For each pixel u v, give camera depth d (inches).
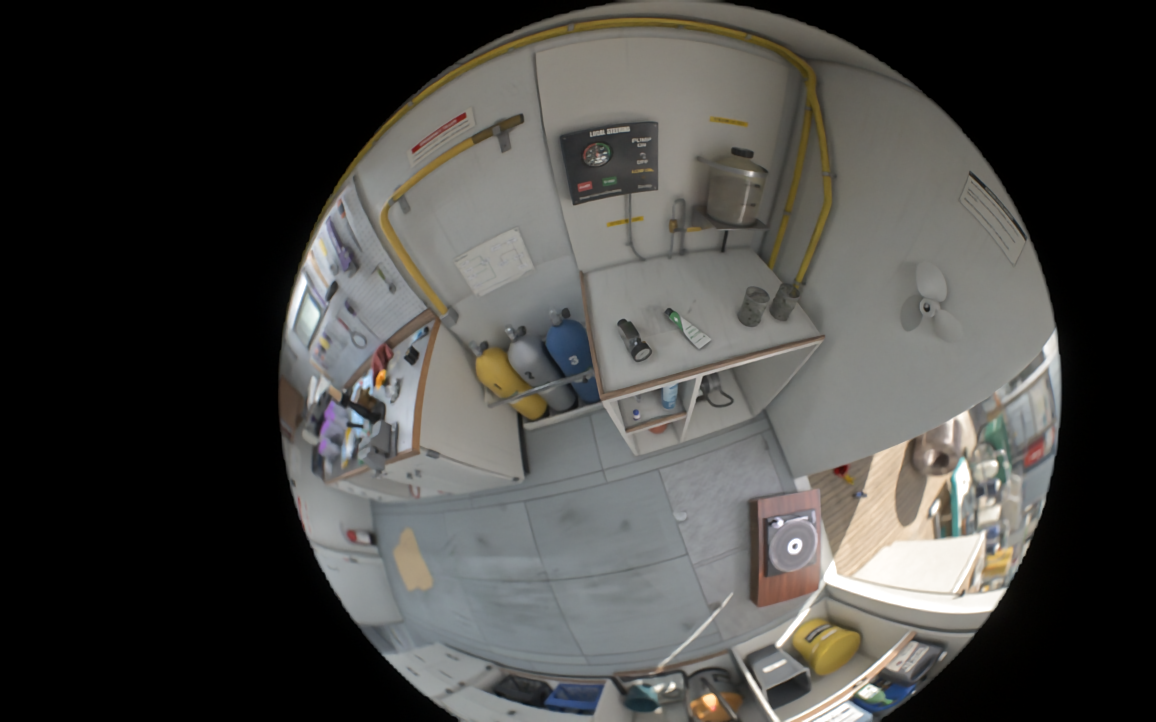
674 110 13.92
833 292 27.21
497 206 18.31
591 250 30.16
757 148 19.79
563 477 50.38
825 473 51.16
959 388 11.42
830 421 35.37
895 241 14.26
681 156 20.35
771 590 34.90
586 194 20.16
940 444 37.06
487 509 44.95
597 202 23.66
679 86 10.64
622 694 22.57
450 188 12.19
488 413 39.68
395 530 33.91
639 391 25.34
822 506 47.60
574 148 14.40
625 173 19.22
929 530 38.54
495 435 40.22
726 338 28.28
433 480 28.98
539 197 20.18
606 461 52.46
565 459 52.19
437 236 16.29
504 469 39.55
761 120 15.34
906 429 19.82
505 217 20.25
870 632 17.34
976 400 9.16
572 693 19.97
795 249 30.90
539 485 49.25
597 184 19.46
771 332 28.98
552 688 19.72
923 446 43.35
